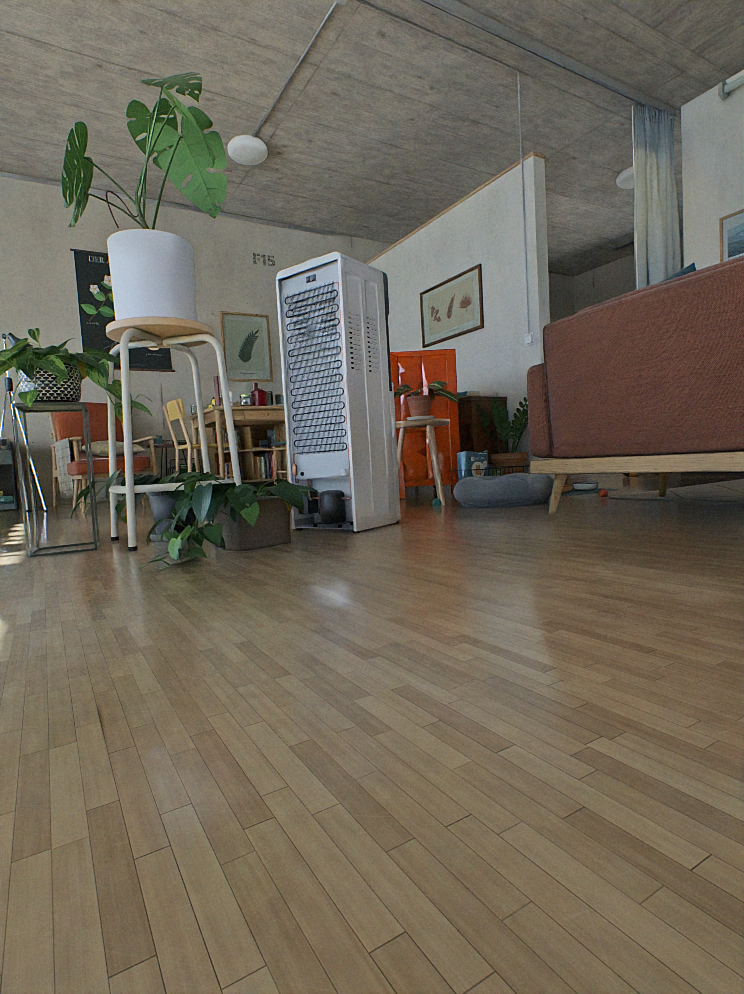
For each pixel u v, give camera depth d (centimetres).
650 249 448.6
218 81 396.3
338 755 46.6
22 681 68.1
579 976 25.8
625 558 121.8
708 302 153.1
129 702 59.9
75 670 70.9
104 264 538.5
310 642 76.6
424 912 30.0
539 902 30.2
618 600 88.8
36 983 27.1
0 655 78.8
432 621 83.2
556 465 207.2
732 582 95.9
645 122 442.5
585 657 65.3
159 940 29.2
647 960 26.4
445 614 86.5
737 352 148.5
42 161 483.4
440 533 178.7
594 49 386.2
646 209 445.6
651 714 50.6
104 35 349.1
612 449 186.5
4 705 61.1
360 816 38.4
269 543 171.3
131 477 179.4
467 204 460.1
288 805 40.1
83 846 37.0
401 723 51.6
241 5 332.4
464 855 34.1
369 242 693.6
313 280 196.1
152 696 61.2
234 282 606.5
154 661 72.6
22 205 503.7
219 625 87.6
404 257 541.8
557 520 194.7
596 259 815.9
